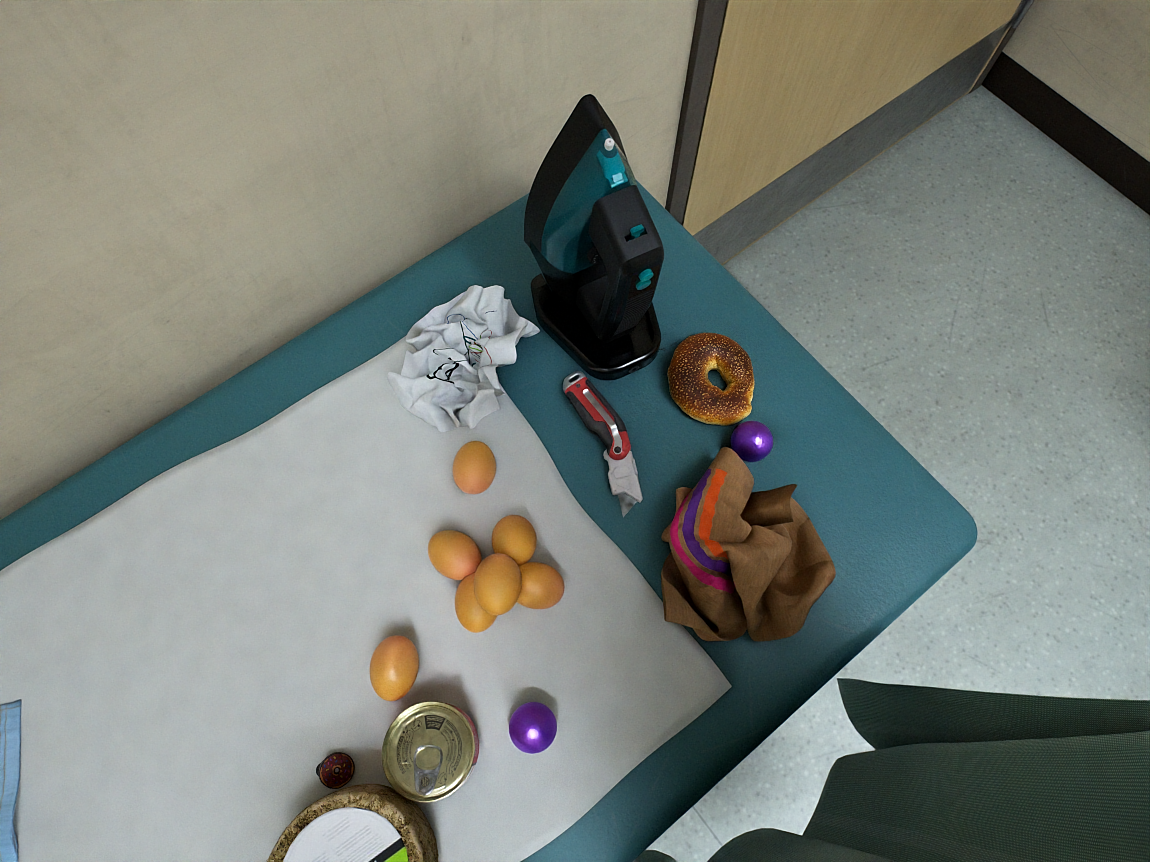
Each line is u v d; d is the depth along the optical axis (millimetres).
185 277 724
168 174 628
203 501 749
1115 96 1628
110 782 653
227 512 745
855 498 756
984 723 683
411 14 662
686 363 778
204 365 836
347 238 828
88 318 687
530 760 661
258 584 718
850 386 1550
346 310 838
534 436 777
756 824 1246
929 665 1343
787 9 1026
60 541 732
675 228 882
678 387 774
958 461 1490
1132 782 462
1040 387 1552
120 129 573
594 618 708
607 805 650
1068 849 521
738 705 682
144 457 769
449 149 825
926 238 1691
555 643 699
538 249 735
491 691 683
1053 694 1326
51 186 573
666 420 786
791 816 1251
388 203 828
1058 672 1340
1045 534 1435
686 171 1199
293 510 746
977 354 1580
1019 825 579
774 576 672
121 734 668
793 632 674
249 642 698
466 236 877
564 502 750
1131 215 1718
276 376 804
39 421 744
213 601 712
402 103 732
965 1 1398
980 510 1452
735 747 671
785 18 1040
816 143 1459
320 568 724
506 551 686
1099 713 525
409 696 681
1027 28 1694
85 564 724
